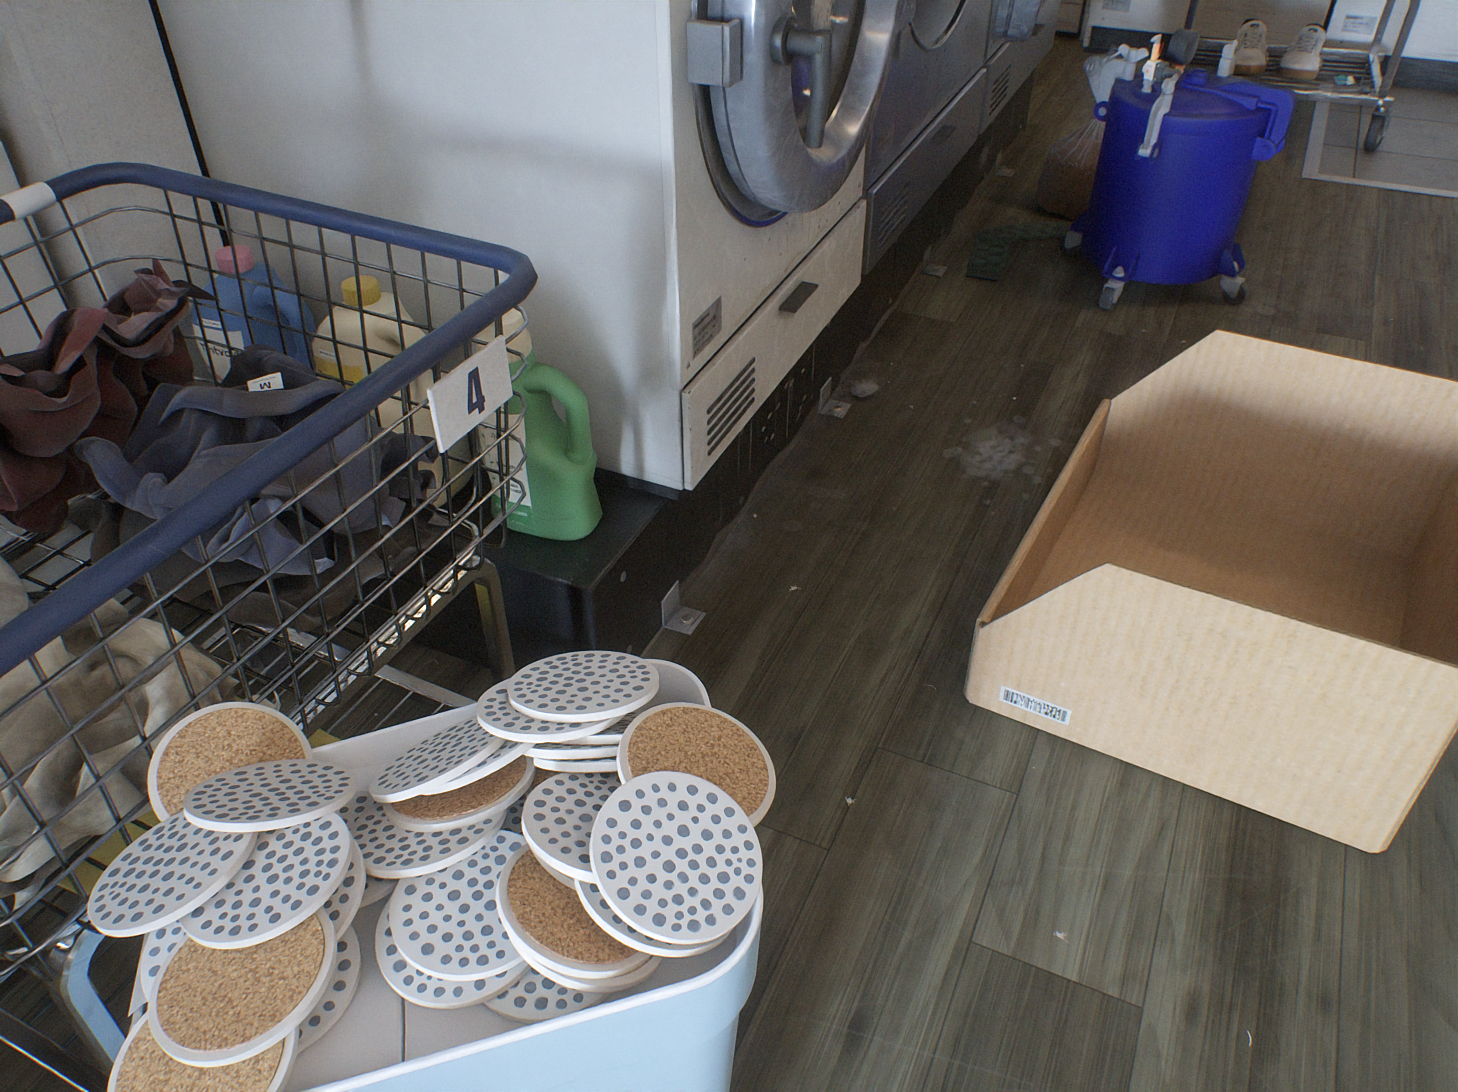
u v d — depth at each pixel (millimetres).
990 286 2445
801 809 1373
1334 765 1272
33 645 628
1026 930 1245
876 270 2160
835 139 1491
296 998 605
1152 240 2274
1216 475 1804
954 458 1945
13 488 1014
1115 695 1372
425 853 686
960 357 2211
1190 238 2258
